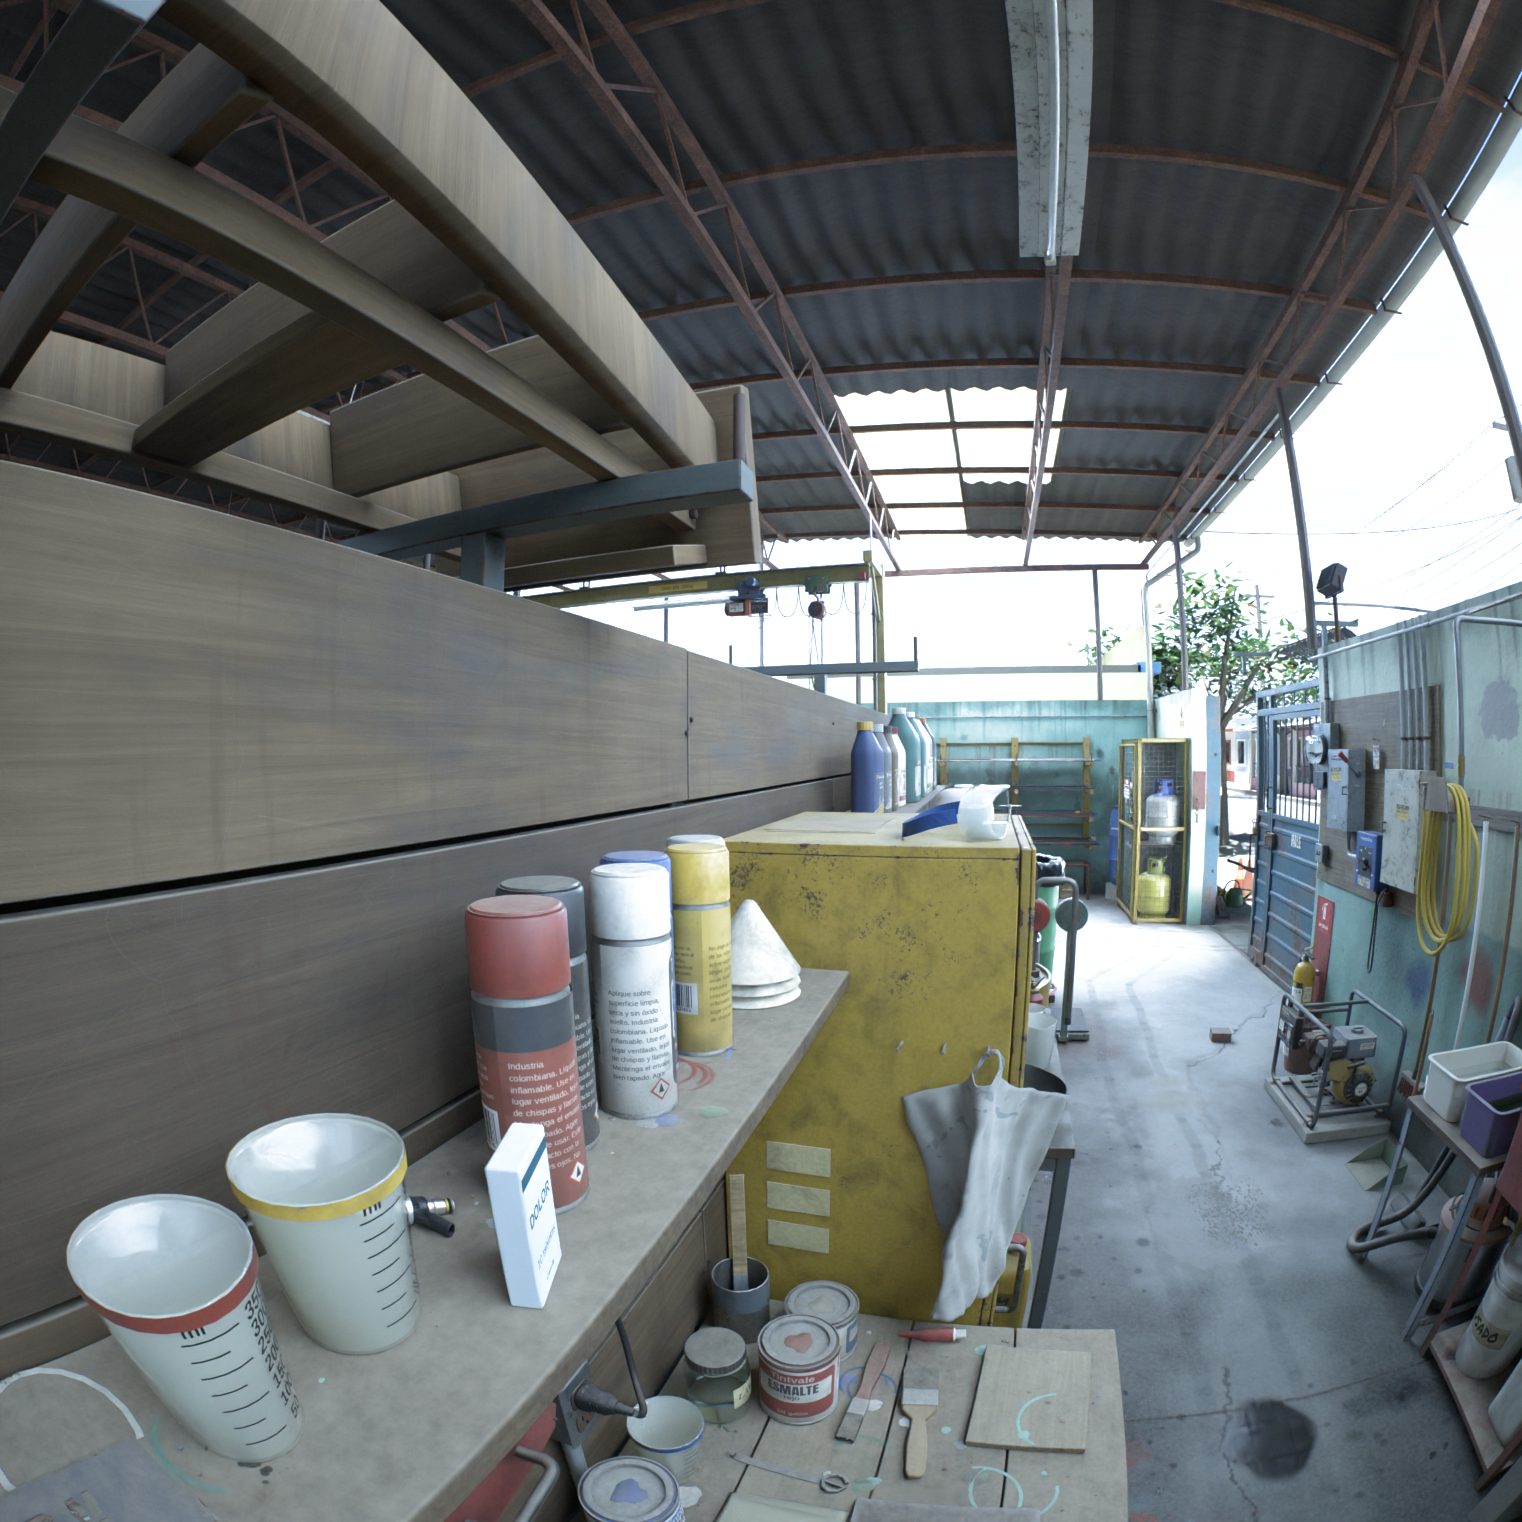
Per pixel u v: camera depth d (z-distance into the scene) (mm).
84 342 315
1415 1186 1851
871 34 1918
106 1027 239
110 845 254
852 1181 975
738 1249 947
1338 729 3291
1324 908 3428
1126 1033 4022
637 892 533
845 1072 977
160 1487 89
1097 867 8295
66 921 225
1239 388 4132
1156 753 6991
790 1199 1002
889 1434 680
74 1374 121
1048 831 8468
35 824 213
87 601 238
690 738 952
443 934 498
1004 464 6519
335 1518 130
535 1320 295
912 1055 950
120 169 123
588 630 704
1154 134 2190
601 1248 365
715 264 2882
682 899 663
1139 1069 3500
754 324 3422
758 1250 1020
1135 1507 934
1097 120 2196
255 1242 296
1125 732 8184
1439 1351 925
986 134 2451
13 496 186
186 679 300
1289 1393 1138
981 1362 804
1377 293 2707
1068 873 8399
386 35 170
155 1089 260
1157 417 5102
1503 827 1788
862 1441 671
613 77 2148
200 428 352
